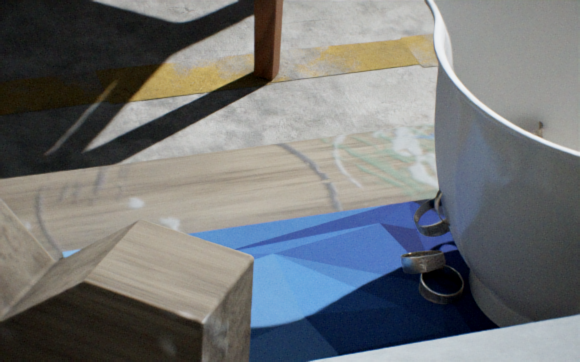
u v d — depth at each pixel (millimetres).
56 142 2179
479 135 663
